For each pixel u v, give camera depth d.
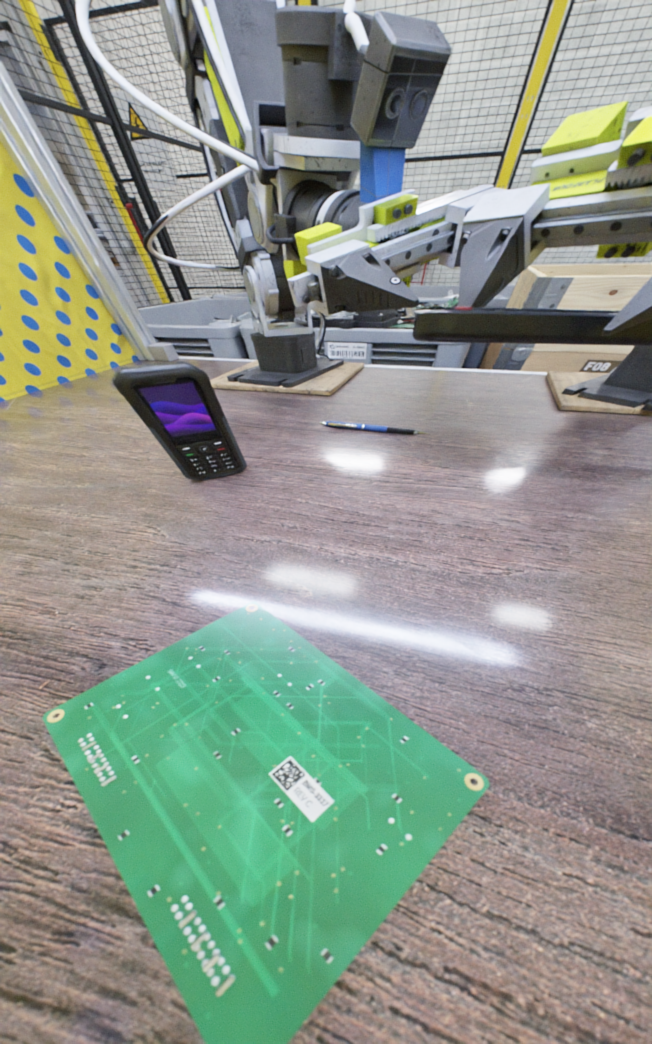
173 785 0.119
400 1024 0.087
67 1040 0.086
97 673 0.163
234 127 0.264
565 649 0.169
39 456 0.346
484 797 0.124
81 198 4.360
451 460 0.325
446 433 0.374
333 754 0.126
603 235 0.180
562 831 0.116
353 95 0.199
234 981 0.087
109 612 0.191
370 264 0.217
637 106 2.882
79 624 0.185
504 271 0.196
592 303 0.769
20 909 0.104
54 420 0.423
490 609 0.189
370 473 0.308
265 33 0.241
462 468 0.313
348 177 0.264
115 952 0.097
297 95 0.199
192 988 0.086
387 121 0.185
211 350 1.145
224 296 1.838
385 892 0.098
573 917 0.101
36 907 0.104
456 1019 0.088
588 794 0.124
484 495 0.277
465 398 0.462
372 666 0.164
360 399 0.466
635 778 0.127
